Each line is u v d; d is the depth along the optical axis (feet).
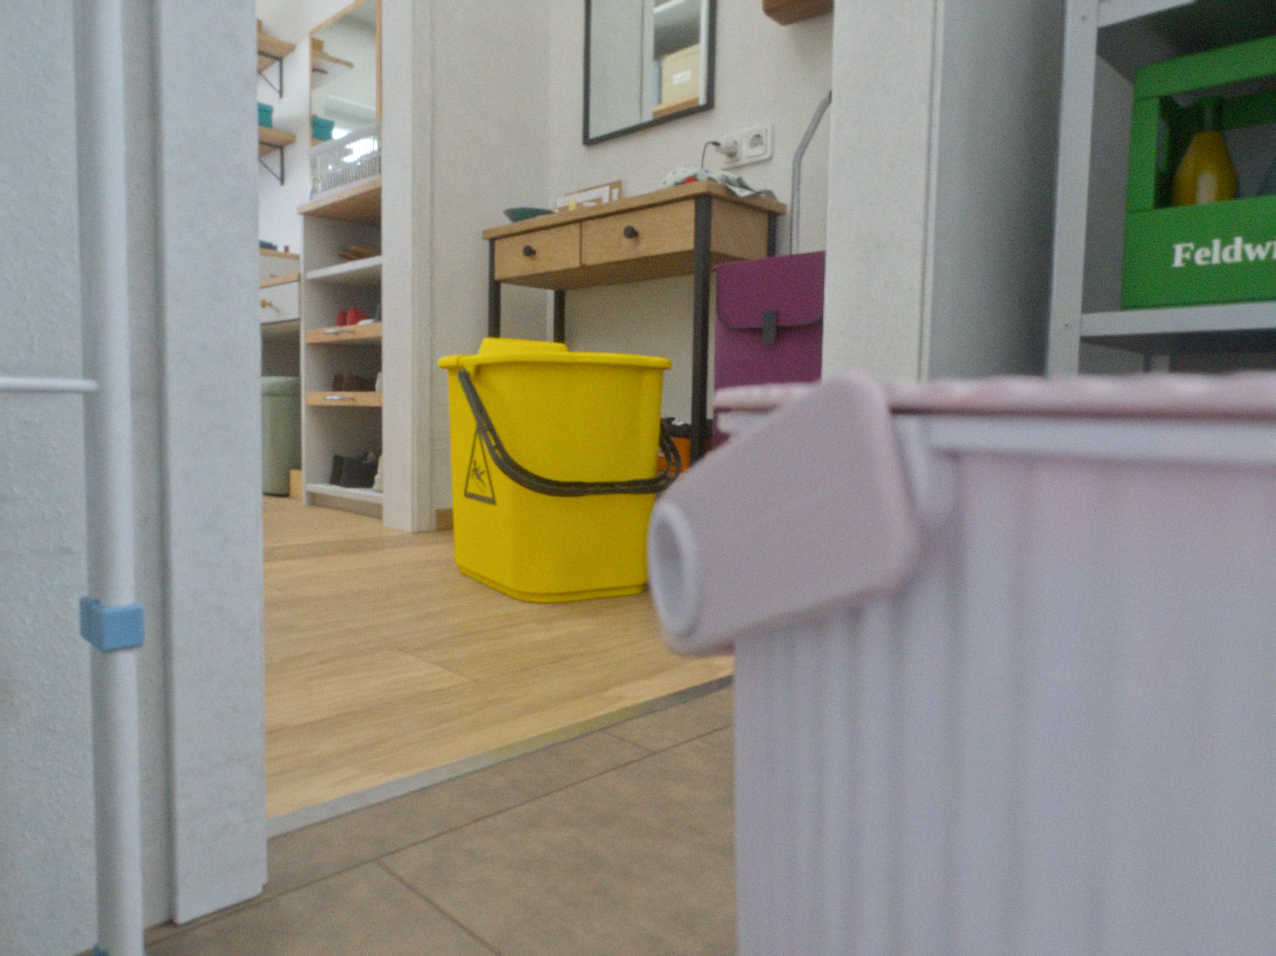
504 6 7.925
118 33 1.483
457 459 5.669
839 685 0.491
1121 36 3.746
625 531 5.106
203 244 1.779
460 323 7.816
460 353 7.837
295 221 12.326
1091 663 0.361
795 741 0.537
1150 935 0.350
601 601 5.021
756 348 5.328
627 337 7.725
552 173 8.359
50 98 1.617
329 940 1.797
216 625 1.846
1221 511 0.319
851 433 0.411
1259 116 4.037
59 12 1.618
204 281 1.785
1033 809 0.382
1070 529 0.362
